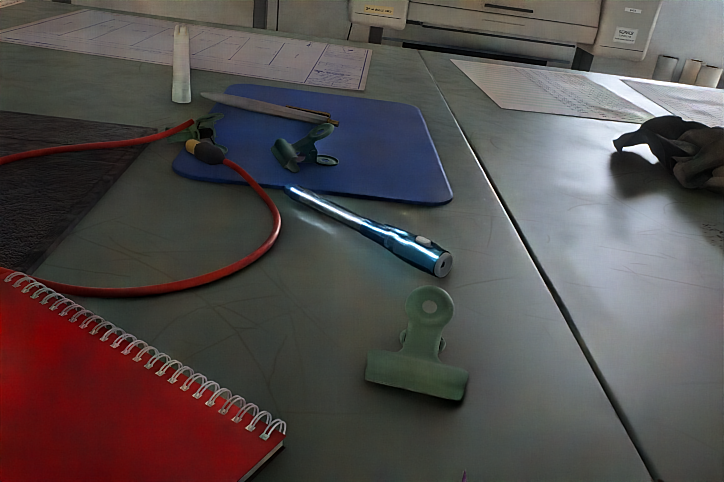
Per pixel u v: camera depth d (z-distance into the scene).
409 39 3.219
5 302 0.251
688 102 0.892
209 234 0.349
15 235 0.312
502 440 0.234
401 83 0.762
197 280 0.298
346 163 0.473
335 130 0.545
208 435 0.204
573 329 0.312
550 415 0.250
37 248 0.304
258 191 0.401
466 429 0.236
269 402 0.236
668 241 0.426
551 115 0.714
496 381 0.265
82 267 0.302
